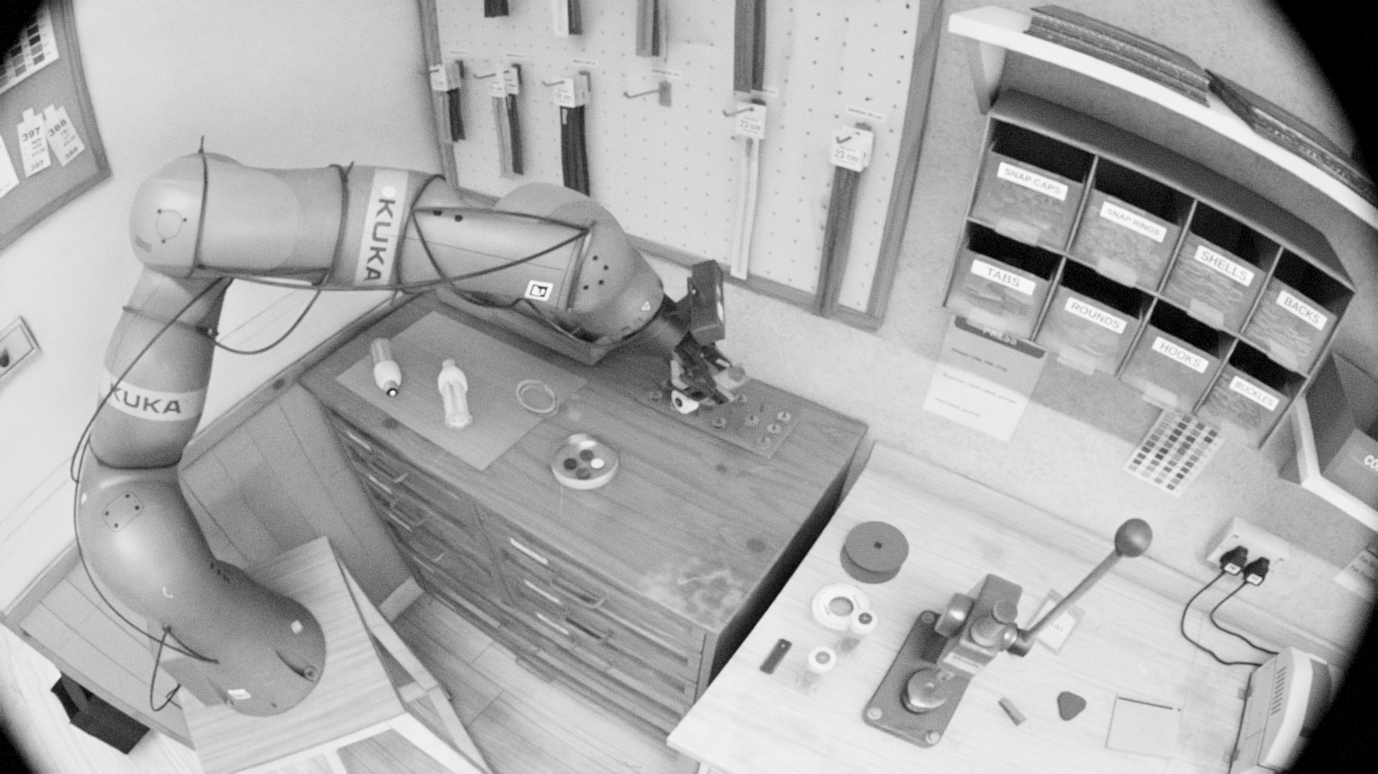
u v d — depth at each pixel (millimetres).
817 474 1026
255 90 861
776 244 969
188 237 464
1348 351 498
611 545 931
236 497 1182
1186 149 541
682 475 1027
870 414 1098
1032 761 719
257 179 499
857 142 740
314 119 993
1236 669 751
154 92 701
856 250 897
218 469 1119
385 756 1469
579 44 912
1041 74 604
